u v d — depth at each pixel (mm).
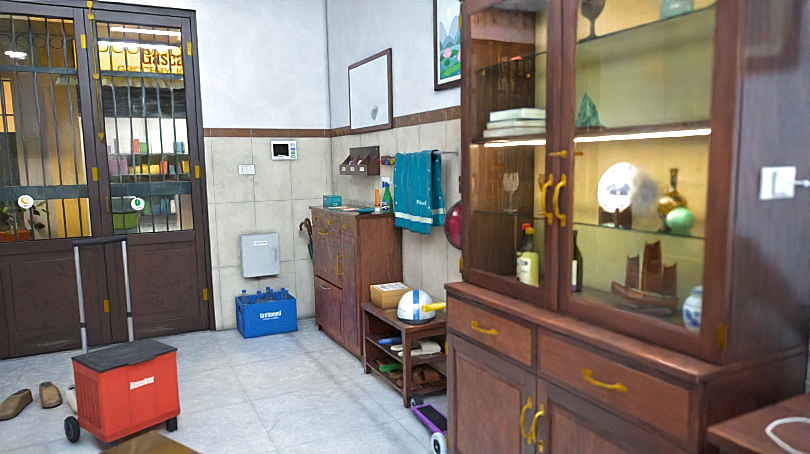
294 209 4535
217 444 2579
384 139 3679
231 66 4207
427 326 2910
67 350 3943
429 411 2729
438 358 2985
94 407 2482
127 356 2577
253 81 4291
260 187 4393
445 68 2929
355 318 3518
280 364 3597
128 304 2797
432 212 3047
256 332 4170
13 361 3749
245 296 4405
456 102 2873
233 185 4298
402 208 3315
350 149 4212
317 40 4484
